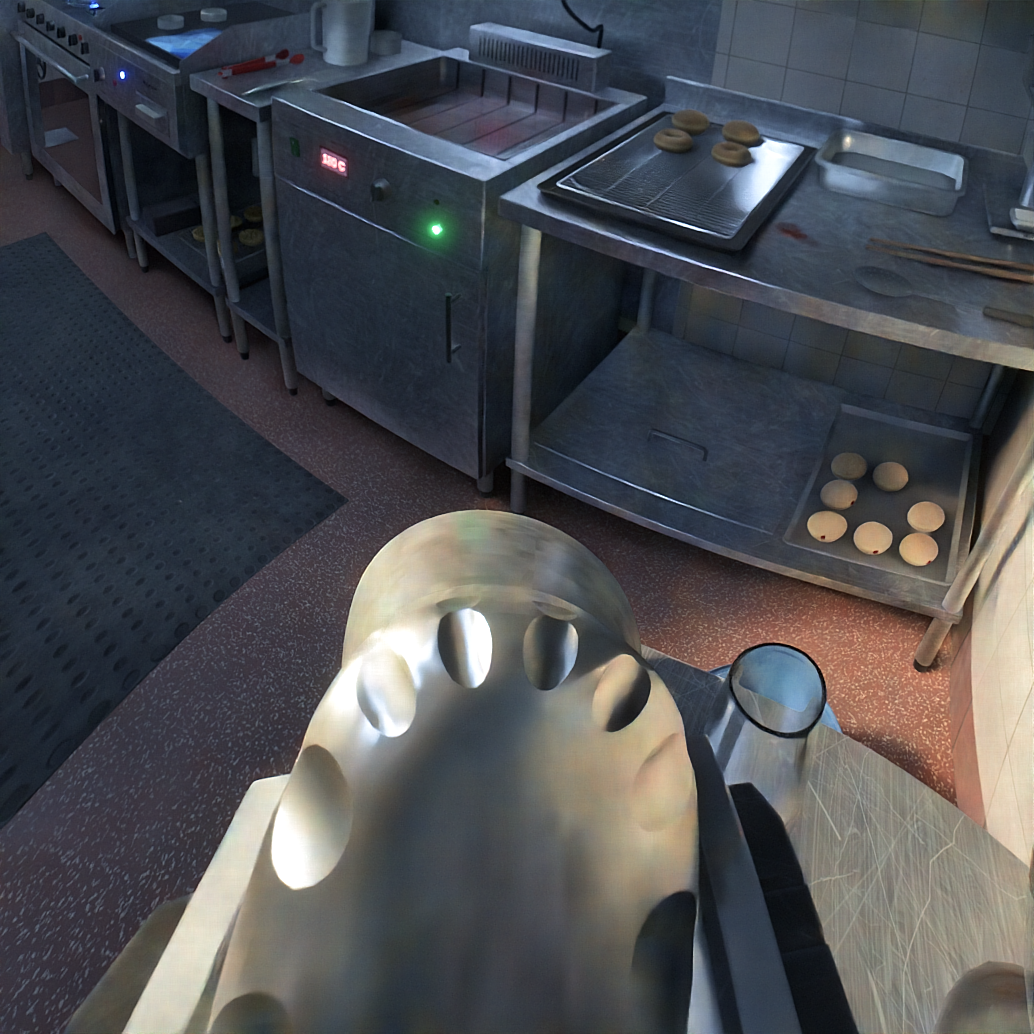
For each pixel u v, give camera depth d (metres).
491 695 0.054
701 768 0.066
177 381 1.673
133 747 0.906
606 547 1.473
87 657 0.986
